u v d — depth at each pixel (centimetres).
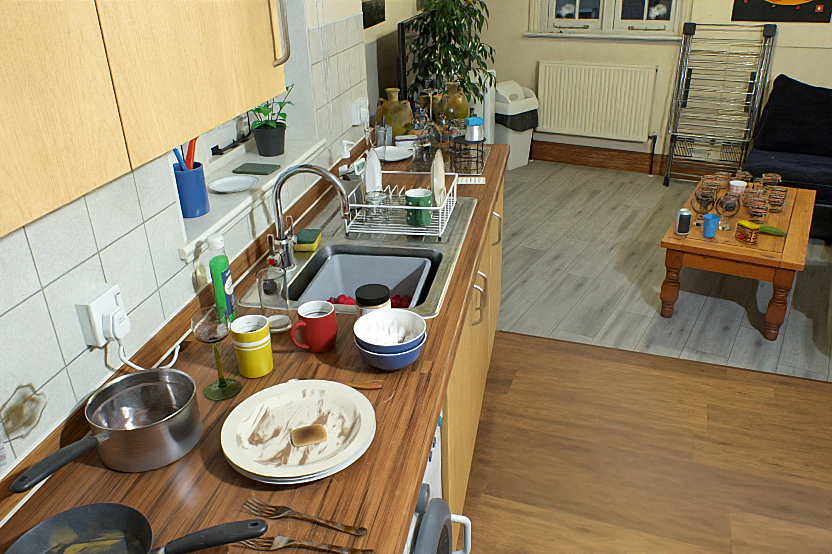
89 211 118.9
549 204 488.9
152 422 122.4
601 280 374.1
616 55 526.8
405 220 208.4
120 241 128.1
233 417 117.9
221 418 123.6
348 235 202.9
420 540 127.2
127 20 76.0
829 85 455.5
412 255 193.4
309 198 225.3
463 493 201.5
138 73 78.6
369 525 99.2
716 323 327.5
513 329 328.6
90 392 121.5
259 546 96.3
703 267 314.0
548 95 557.2
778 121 448.8
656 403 271.6
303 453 110.9
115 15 73.9
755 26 465.0
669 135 529.0
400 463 111.1
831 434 250.9
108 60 73.4
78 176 69.6
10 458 104.0
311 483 107.5
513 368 297.8
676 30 499.8
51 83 65.1
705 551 204.3
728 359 298.7
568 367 297.1
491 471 239.0
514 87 559.8
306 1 215.6
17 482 92.8
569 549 206.7
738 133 482.0
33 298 106.9
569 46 543.3
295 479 104.1
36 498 106.3
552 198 500.5
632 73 515.4
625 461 241.4
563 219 460.7
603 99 534.8
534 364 300.1
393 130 318.8
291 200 212.4
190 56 89.6
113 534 98.5
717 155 510.4
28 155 62.7
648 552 204.7
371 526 99.0
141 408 124.8
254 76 109.0
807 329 319.7
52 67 65.1
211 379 135.3
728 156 489.1
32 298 106.7
